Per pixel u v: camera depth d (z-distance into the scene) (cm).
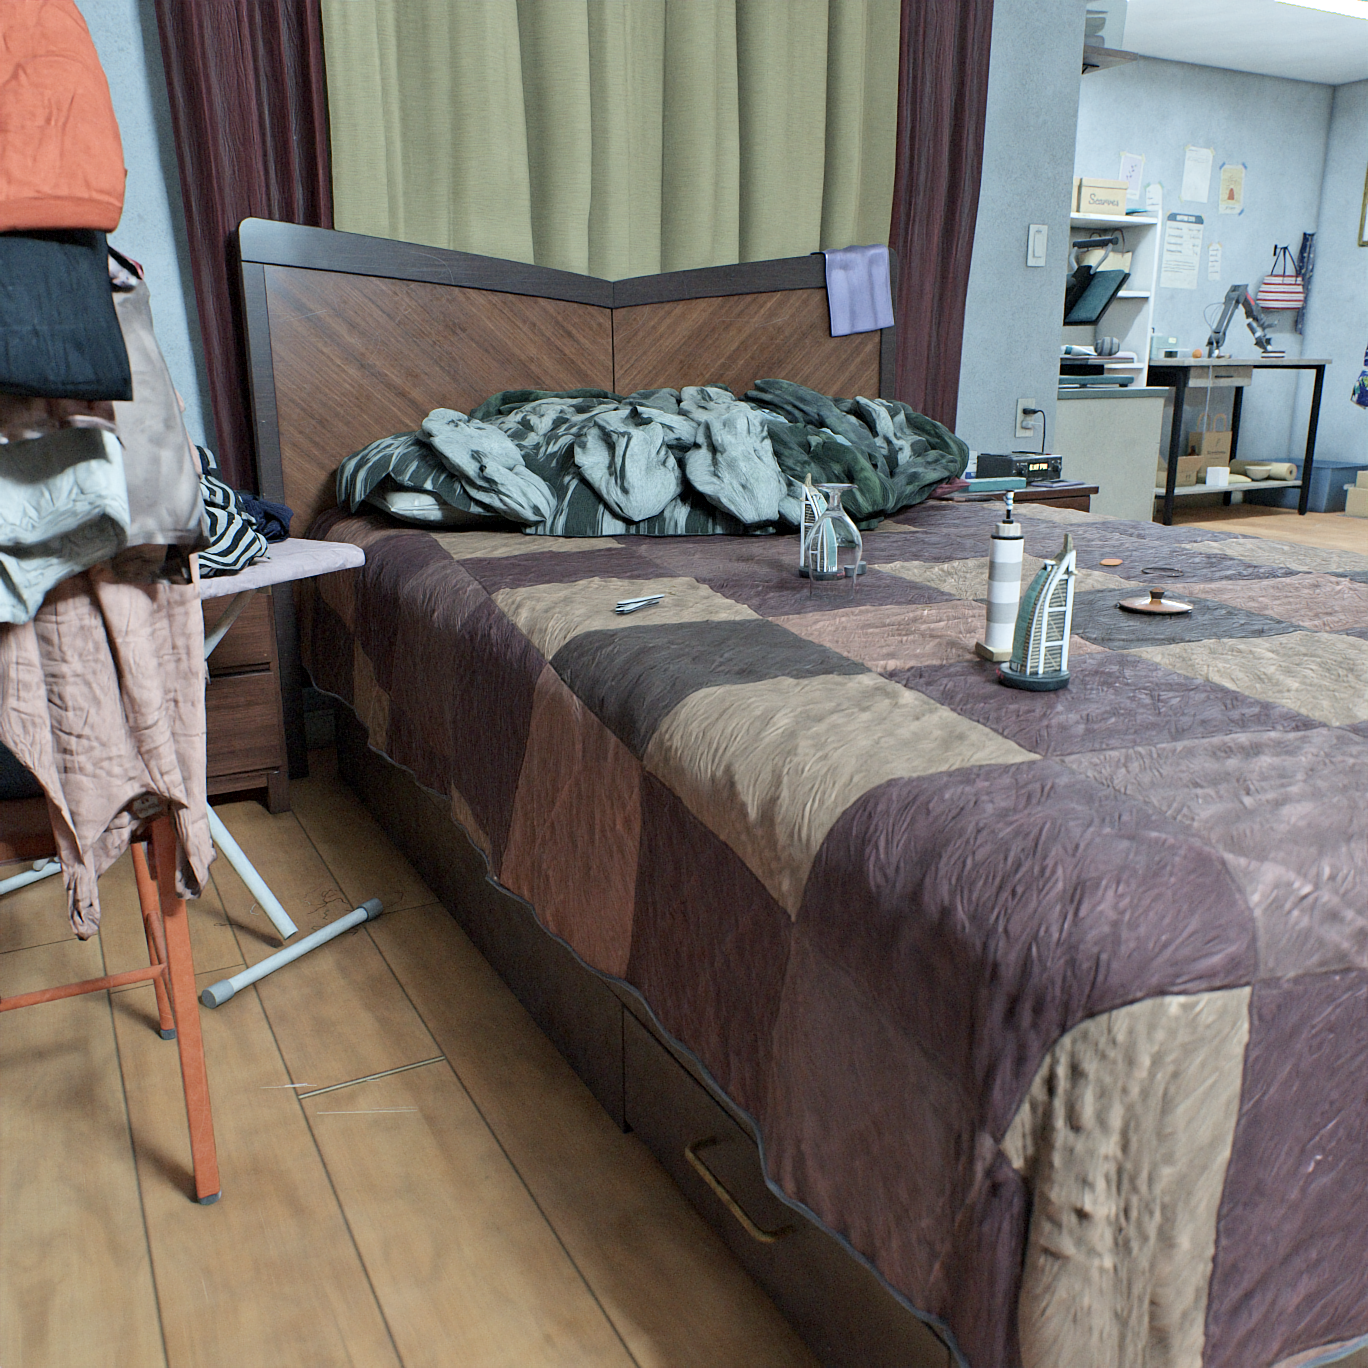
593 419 243.8
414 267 258.0
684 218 295.1
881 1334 101.2
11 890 212.8
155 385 104.7
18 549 98.4
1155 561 193.7
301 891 213.9
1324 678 121.1
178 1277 124.5
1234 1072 79.3
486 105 259.1
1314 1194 86.2
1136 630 144.9
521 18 267.2
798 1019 95.7
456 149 263.7
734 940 106.6
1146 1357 81.3
